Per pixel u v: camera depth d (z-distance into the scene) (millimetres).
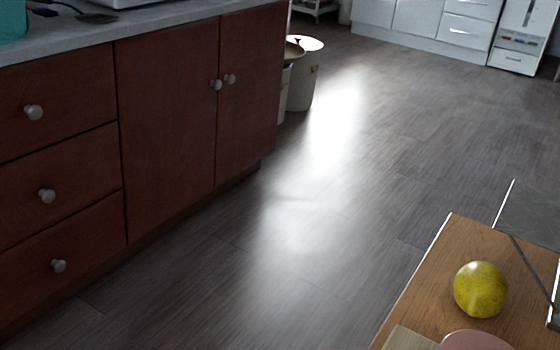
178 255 1728
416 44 4281
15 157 1113
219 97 1701
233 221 1926
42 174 1187
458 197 2245
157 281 1611
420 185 2303
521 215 772
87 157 1289
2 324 1240
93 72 1212
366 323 1544
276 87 2013
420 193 2242
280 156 2410
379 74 3612
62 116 1179
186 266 1684
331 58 3827
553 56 4136
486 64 4100
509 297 789
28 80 1073
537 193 836
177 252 1741
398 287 1698
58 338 1385
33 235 1235
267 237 1862
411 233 1974
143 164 1484
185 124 1590
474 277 720
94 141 1290
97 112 1266
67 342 1377
